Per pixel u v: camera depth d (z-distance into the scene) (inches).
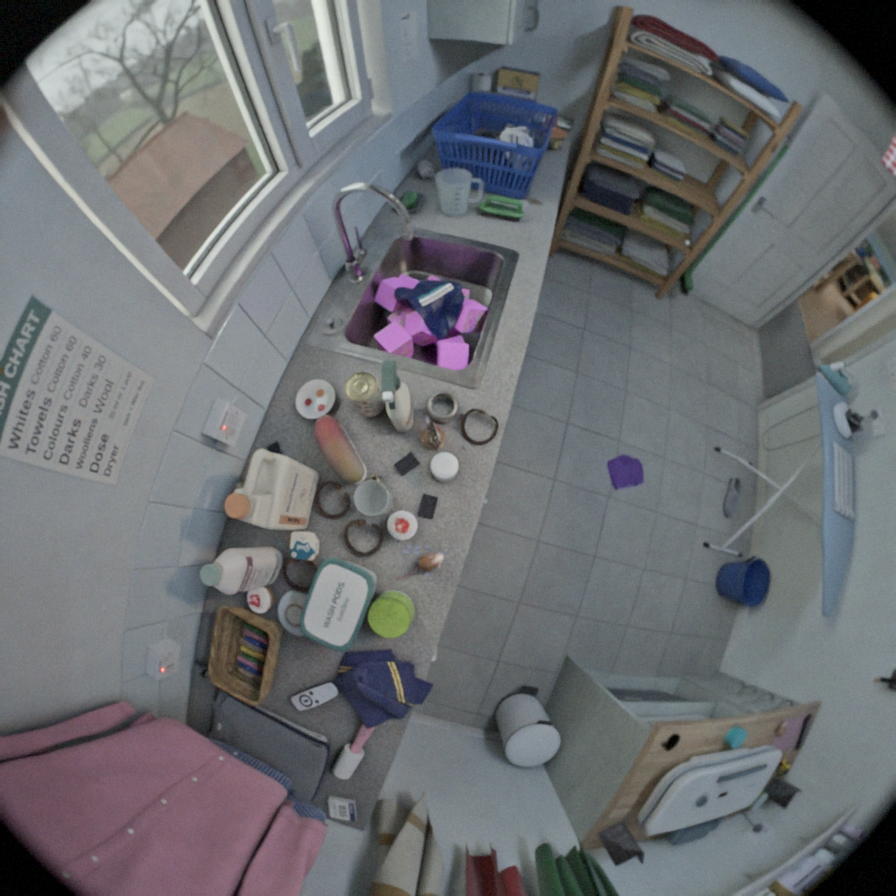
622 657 58.62
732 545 63.21
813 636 33.12
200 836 7.21
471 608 62.02
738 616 57.84
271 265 25.62
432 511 30.73
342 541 30.39
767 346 76.55
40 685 7.63
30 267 6.05
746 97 17.98
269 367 31.54
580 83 40.08
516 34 22.35
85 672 12.41
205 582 19.83
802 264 46.05
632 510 65.87
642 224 61.30
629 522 65.31
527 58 37.73
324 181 27.06
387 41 19.22
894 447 23.37
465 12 18.60
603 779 28.72
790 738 21.75
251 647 27.17
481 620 61.45
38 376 8.84
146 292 14.67
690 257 60.43
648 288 79.48
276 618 28.60
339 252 35.84
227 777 13.61
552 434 69.72
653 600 61.27
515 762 41.76
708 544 62.57
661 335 75.81
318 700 25.99
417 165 43.10
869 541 26.65
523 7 18.67
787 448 57.27
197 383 22.31
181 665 24.97
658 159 44.32
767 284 60.04
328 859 16.37
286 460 24.59
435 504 30.87
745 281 63.77
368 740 25.70
